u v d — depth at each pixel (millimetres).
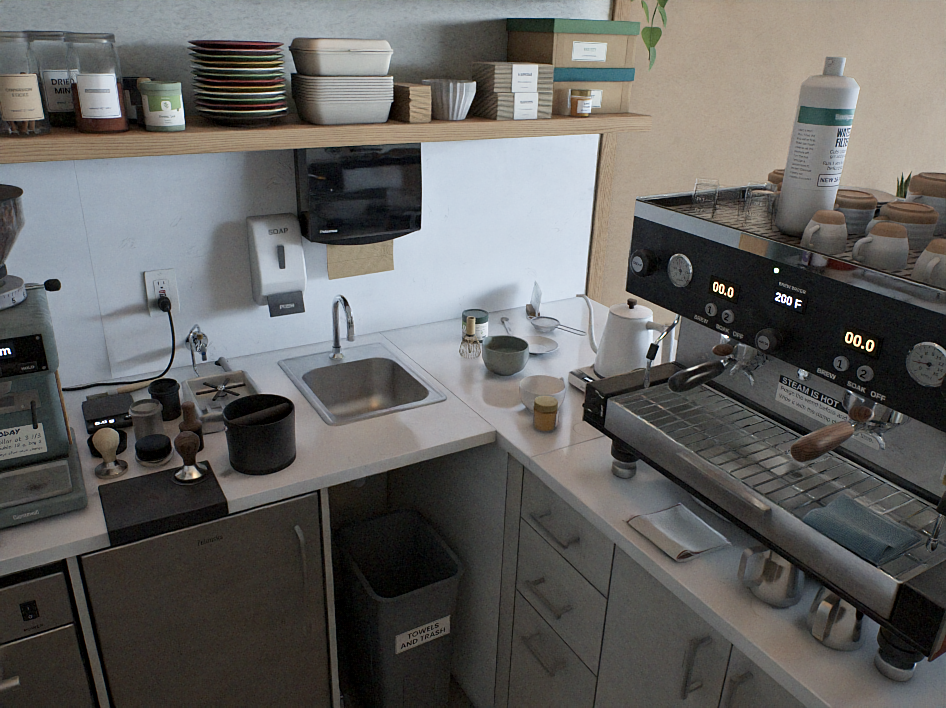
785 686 1050
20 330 1183
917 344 938
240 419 1439
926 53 2974
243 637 1526
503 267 2289
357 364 1958
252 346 1970
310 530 1515
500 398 1784
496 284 2298
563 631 1587
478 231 2197
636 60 2277
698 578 1214
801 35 2590
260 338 1974
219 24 1670
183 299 1836
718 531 1331
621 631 1404
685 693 1211
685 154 2516
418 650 1867
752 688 1134
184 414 1491
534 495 1592
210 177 1766
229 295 1890
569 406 1757
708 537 1301
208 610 1460
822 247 1113
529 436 1622
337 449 1548
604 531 1361
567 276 2431
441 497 2022
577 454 1559
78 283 1703
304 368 1901
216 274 1855
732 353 1258
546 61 1896
